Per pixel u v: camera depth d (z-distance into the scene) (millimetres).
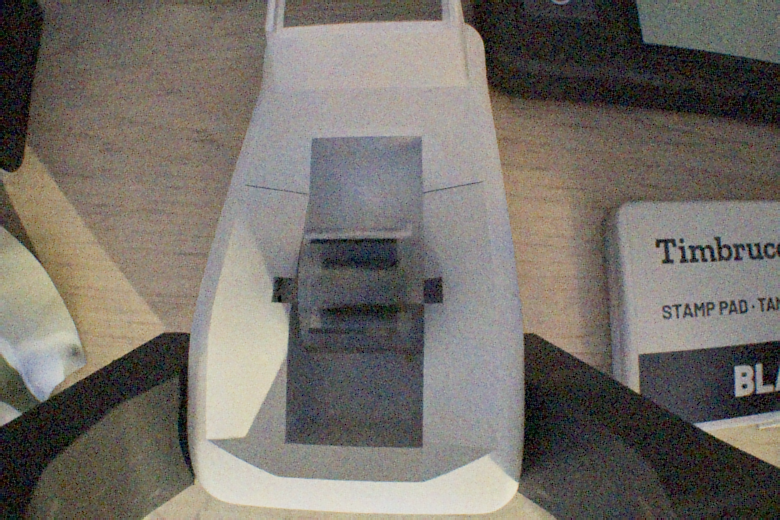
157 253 168
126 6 187
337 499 97
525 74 147
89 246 170
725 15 141
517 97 162
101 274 168
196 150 173
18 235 174
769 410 129
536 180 162
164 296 165
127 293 166
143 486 91
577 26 145
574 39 144
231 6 182
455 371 98
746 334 134
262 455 97
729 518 57
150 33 183
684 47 140
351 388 138
